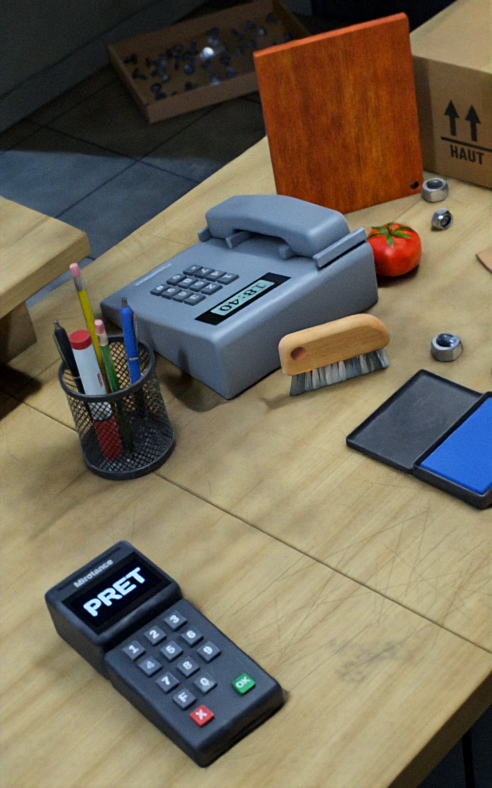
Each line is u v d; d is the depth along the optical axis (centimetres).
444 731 106.6
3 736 110.7
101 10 376.8
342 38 142.4
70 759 108.3
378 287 145.0
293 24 377.0
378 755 104.7
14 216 135.3
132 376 129.3
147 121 358.9
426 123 154.7
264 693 107.3
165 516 125.8
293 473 127.4
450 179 157.2
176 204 161.2
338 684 110.0
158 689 108.2
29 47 363.7
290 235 138.5
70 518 127.2
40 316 149.5
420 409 130.6
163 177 338.8
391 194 155.2
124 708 111.1
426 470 123.1
